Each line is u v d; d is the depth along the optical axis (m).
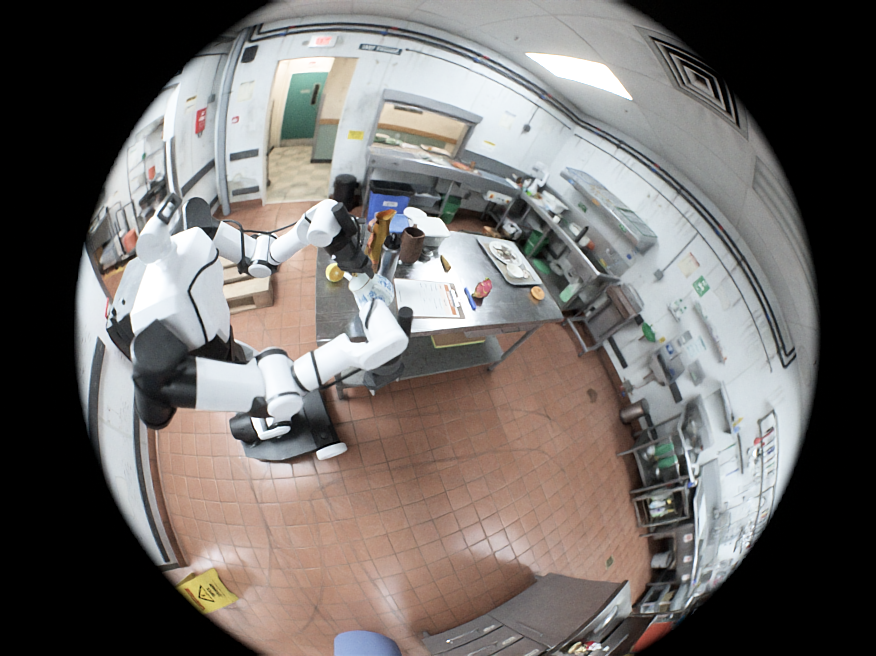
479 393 1.934
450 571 1.017
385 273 0.872
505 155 2.886
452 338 1.773
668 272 1.927
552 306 1.432
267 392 0.342
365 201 2.432
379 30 0.825
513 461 1.676
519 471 1.641
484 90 1.873
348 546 0.939
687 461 1.187
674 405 1.899
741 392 0.990
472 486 1.461
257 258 0.498
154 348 0.138
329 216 0.477
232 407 0.279
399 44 1.084
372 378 0.577
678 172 1.374
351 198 2.554
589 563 1.189
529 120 2.362
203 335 0.277
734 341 1.145
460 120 2.182
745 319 0.981
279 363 0.383
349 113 1.744
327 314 0.828
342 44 0.860
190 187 0.969
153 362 0.128
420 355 1.637
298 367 0.403
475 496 1.422
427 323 0.981
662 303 2.064
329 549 0.877
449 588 0.922
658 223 1.901
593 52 0.494
